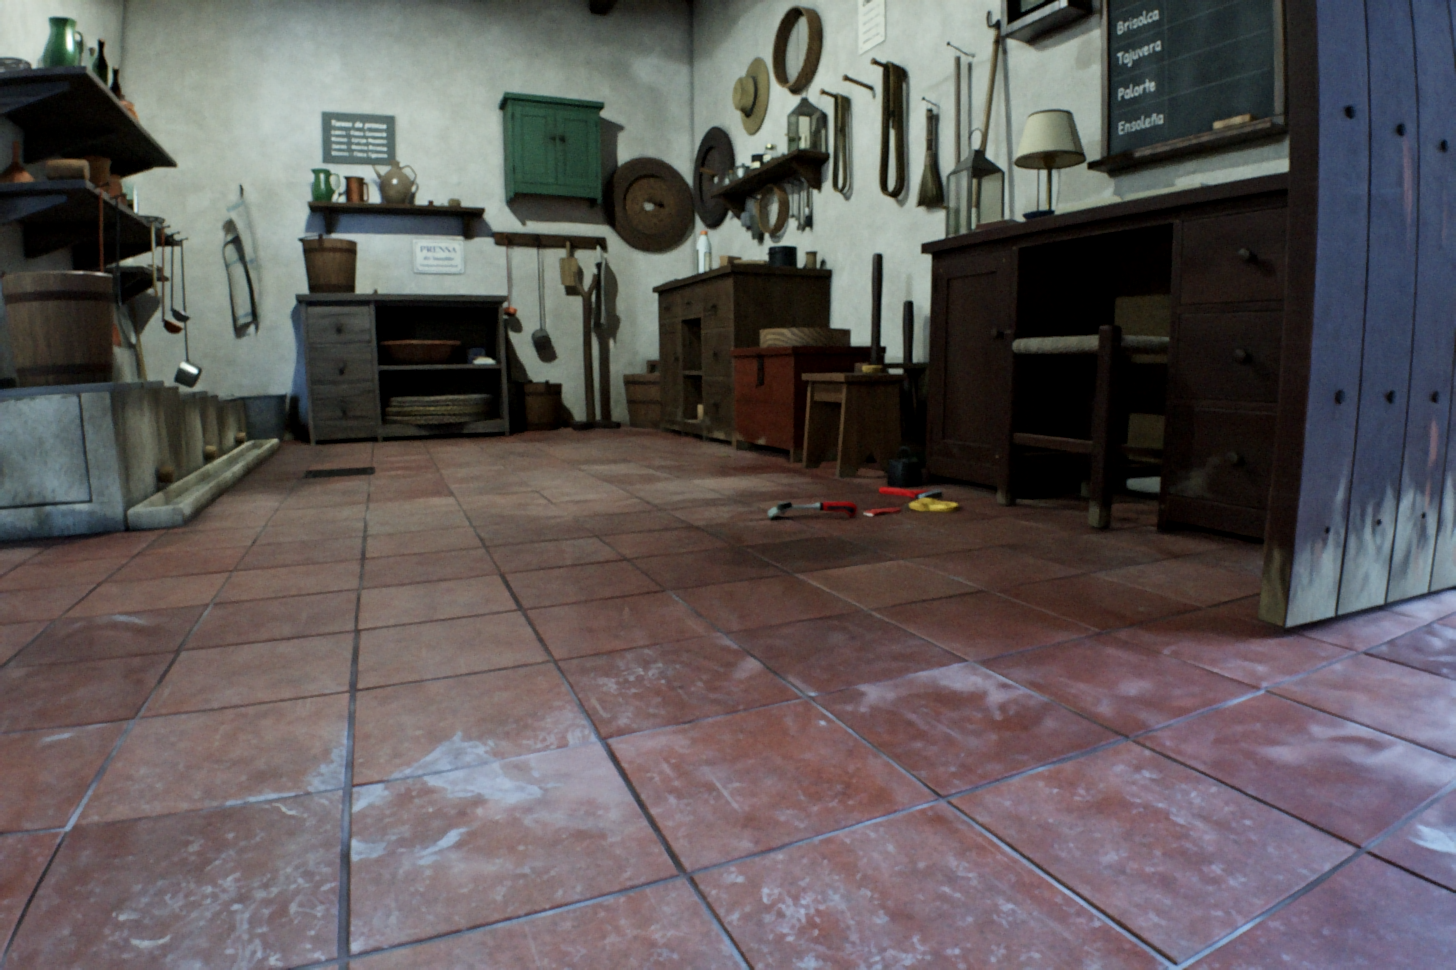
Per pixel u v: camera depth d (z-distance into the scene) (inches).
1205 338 65.94
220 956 19.05
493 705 35.69
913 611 49.03
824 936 20.80
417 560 62.94
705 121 201.27
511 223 192.93
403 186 174.58
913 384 129.43
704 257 164.01
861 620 47.38
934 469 101.41
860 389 106.82
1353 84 38.58
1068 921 20.97
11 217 87.85
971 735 32.46
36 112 96.89
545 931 20.92
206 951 19.17
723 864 24.20
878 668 39.83
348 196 171.37
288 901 21.59
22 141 103.32
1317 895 21.04
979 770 29.57
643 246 205.88
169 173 159.41
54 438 70.34
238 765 29.42
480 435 180.70
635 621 47.48
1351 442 42.19
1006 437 83.94
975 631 45.24
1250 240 61.19
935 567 59.71
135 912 20.34
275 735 32.13
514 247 194.10
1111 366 70.17
